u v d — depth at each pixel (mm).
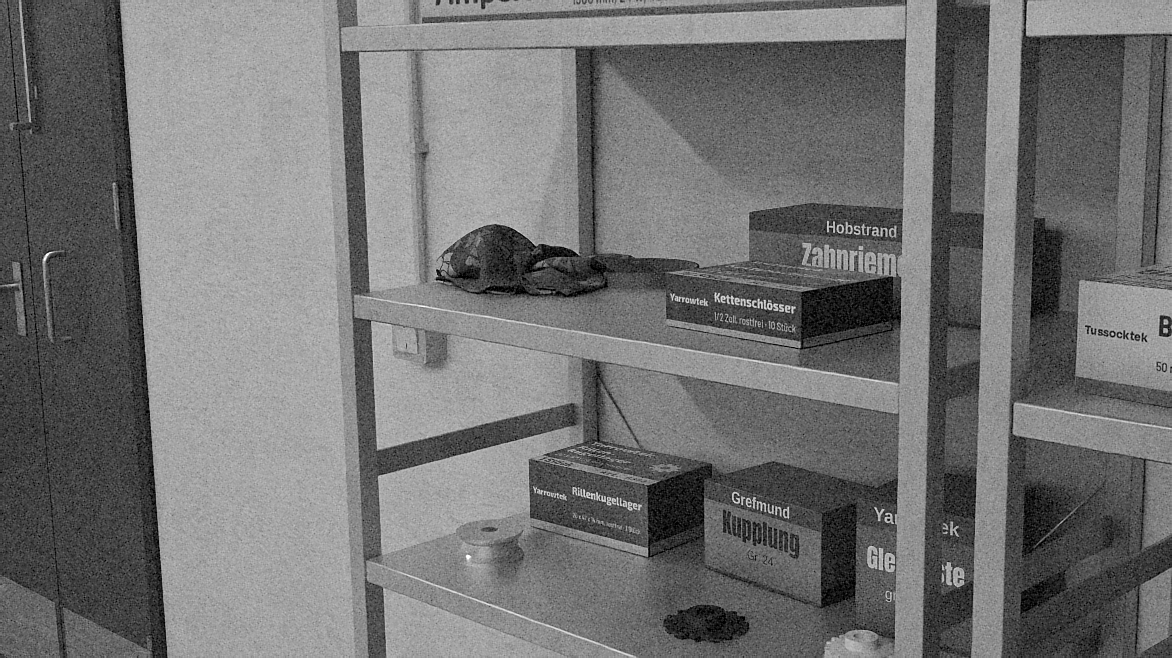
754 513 1898
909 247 1368
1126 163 1651
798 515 1841
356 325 1989
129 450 3402
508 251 2047
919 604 1416
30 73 3461
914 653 1428
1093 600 1525
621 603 1863
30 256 3614
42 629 3865
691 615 1767
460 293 1966
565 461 2135
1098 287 1319
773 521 1875
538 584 1935
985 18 1432
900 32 1345
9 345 3766
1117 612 1734
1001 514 1341
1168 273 1359
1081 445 1279
